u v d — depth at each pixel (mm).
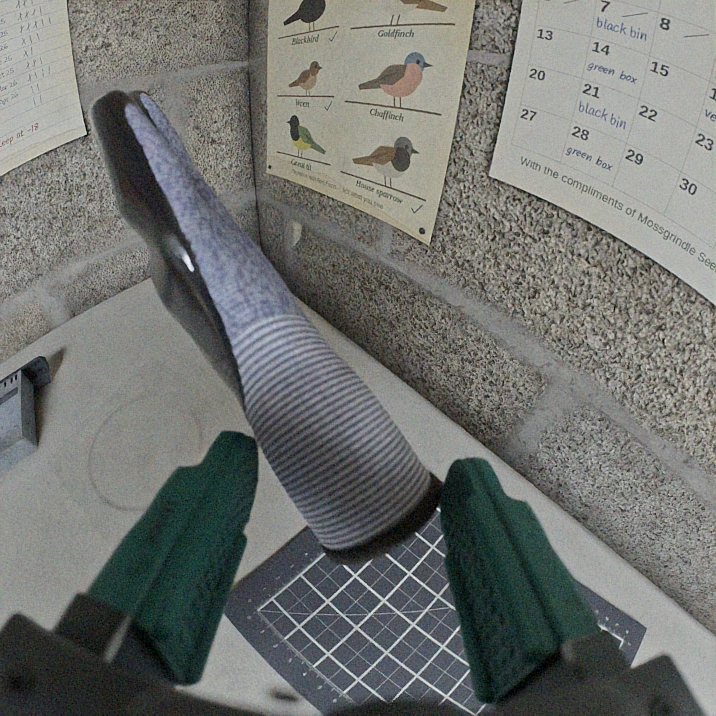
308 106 323
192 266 77
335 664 156
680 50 79
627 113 130
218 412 283
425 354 404
